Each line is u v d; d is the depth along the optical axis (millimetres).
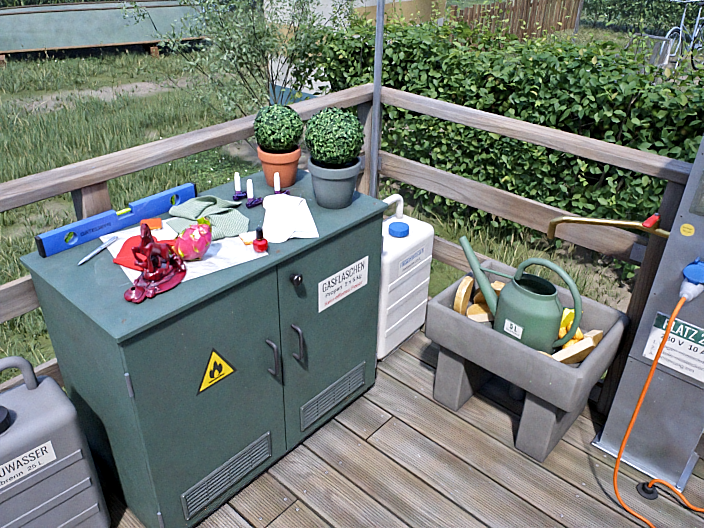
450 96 3794
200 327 1352
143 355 1256
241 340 1475
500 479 1799
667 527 1672
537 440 1825
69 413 1361
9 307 1473
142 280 1322
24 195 1369
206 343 1385
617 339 1778
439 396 2054
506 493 1756
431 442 1917
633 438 1826
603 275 3736
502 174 3885
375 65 2089
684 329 1588
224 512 1680
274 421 1711
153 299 1287
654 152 3116
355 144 1588
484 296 1922
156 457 1397
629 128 3330
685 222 1486
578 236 1876
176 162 5071
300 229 1566
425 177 2200
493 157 3722
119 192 4697
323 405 1879
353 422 1982
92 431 1629
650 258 1723
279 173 1769
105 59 8400
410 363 2245
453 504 1720
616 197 3444
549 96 3340
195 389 1414
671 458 1764
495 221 4292
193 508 1567
